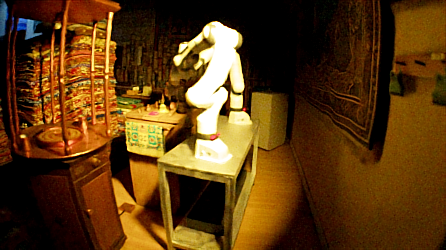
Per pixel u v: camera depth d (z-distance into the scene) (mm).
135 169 1587
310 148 2132
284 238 1357
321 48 1815
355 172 1011
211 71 1057
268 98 3136
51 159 674
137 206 1608
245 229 1472
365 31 909
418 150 530
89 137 1028
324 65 1665
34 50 1091
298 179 2319
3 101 1272
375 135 858
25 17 785
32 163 658
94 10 894
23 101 1109
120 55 6279
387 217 616
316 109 1907
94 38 1170
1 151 1171
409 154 578
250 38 6277
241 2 6135
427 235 368
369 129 827
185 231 1223
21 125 1164
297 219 1587
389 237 556
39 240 836
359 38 1003
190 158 1121
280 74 4995
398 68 649
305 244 1271
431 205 399
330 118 1477
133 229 1306
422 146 512
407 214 502
